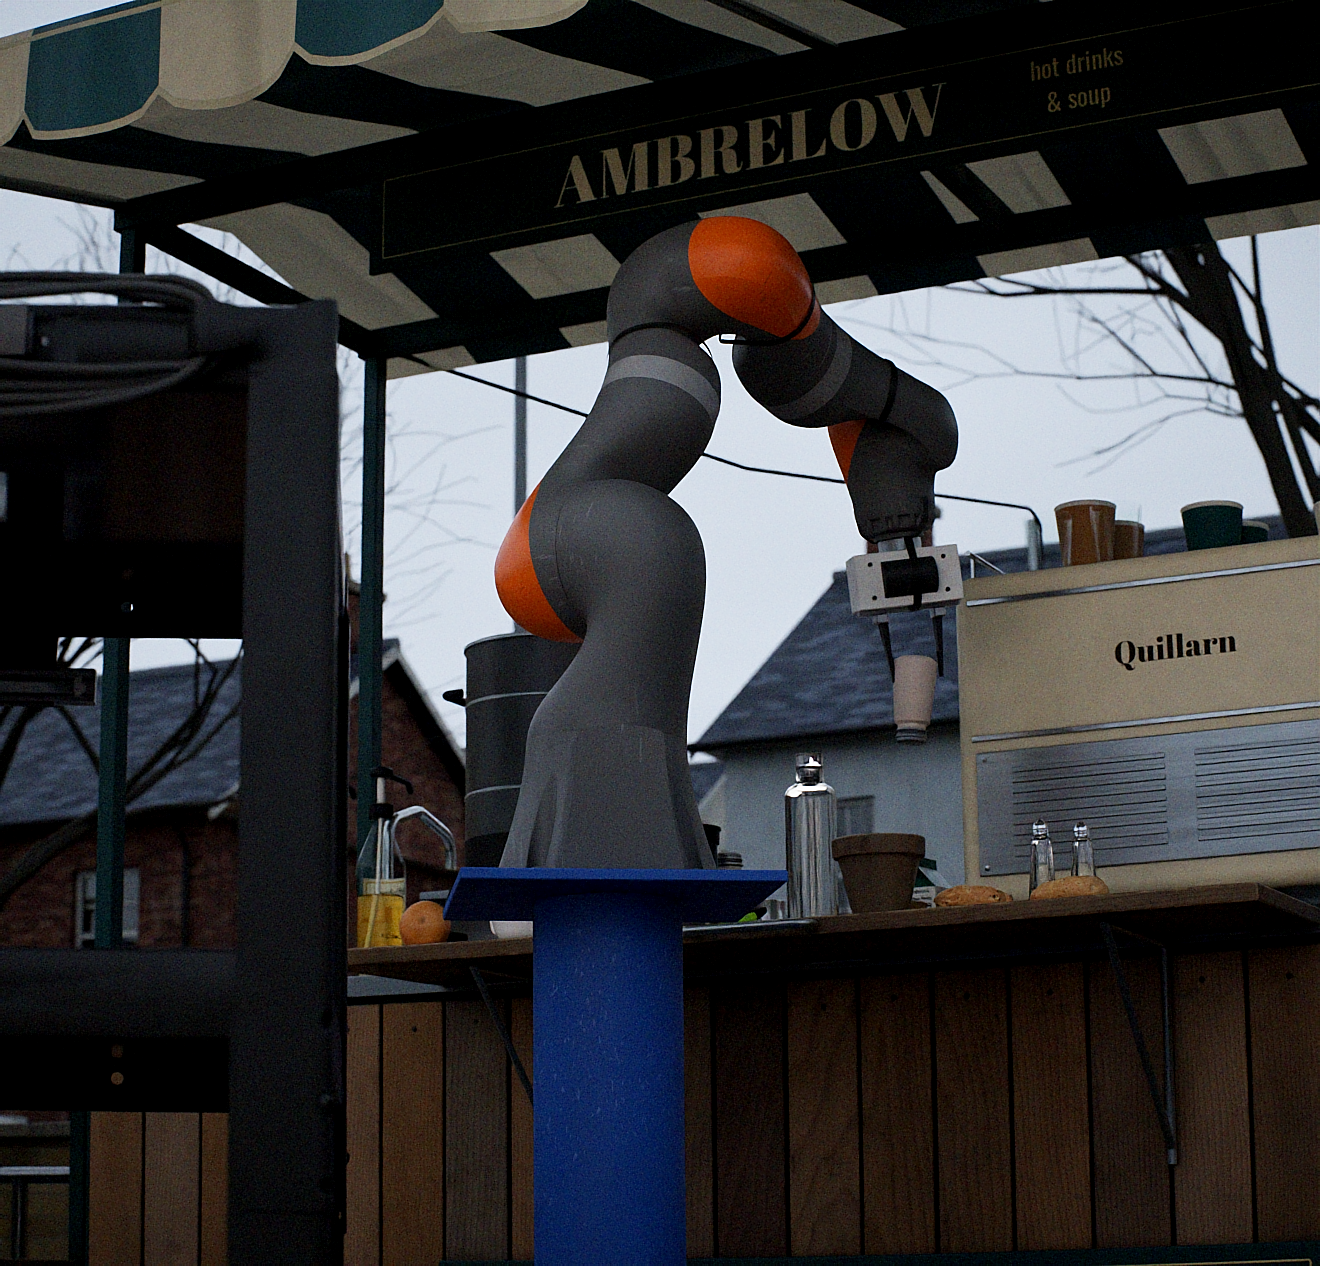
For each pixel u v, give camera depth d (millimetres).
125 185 4418
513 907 3007
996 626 3756
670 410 3104
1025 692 3718
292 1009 1555
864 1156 3580
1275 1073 3363
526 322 4973
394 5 3158
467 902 2965
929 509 3527
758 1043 3677
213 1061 2154
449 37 3654
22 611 2213
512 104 4171
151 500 2016
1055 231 4550
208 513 2052
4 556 2163
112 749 4268
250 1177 1532
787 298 3237
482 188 4151
